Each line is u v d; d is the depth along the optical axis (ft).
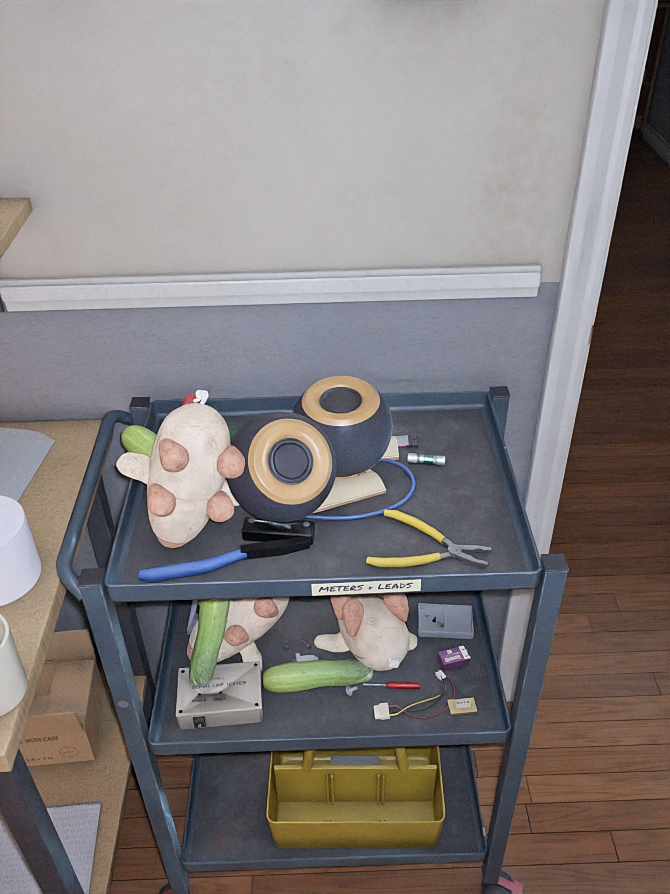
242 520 3.626
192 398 3.394
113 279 3.897
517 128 3.546
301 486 3.283
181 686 4.103
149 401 4.190
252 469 3.236
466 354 4.237
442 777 5.089
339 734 4.008
